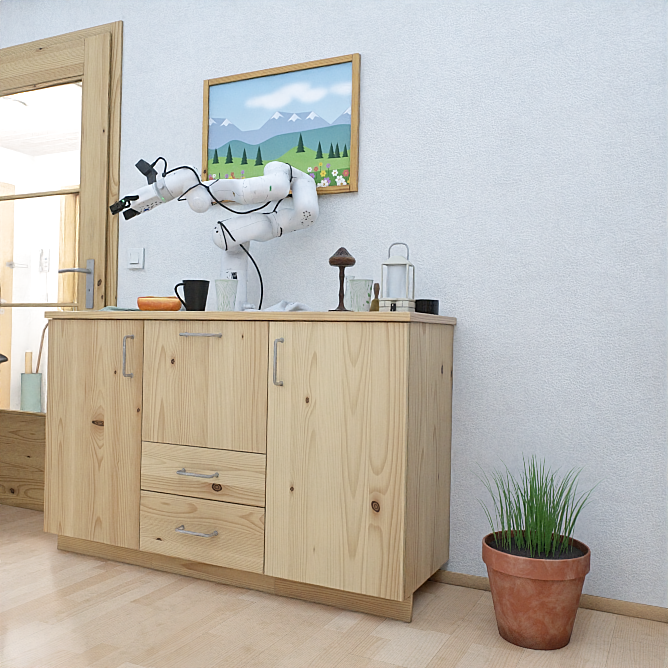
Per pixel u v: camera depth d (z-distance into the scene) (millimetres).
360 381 1967
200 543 2201
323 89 2502
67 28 3084
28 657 1710
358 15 2462
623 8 2080
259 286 2627
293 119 2555
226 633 1870
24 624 1902
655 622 2003
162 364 2278
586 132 2121
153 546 2283
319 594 2087
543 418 2165
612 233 2084
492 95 2249
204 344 2205
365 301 2184
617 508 2068
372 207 2428
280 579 2146
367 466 1954
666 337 2016
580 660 1753
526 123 2200
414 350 1957
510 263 2216
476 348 2260
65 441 2463
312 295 2527
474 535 2254
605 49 2100
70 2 3078
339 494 1990
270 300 2605
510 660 1746
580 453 2115
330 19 2510
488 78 2255
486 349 2246
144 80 2887
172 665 1683
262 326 2112
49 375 2502
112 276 2930
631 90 2067
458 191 2294
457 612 2047
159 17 2856
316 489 2023
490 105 2251
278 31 2606
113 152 2937
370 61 2439
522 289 2198
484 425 2245
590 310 2109
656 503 2022
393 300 2124
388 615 1989
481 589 2232
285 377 2074
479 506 2249
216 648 1779
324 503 2011
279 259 2590
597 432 2095
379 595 1932
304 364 2046
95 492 2398
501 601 1845
